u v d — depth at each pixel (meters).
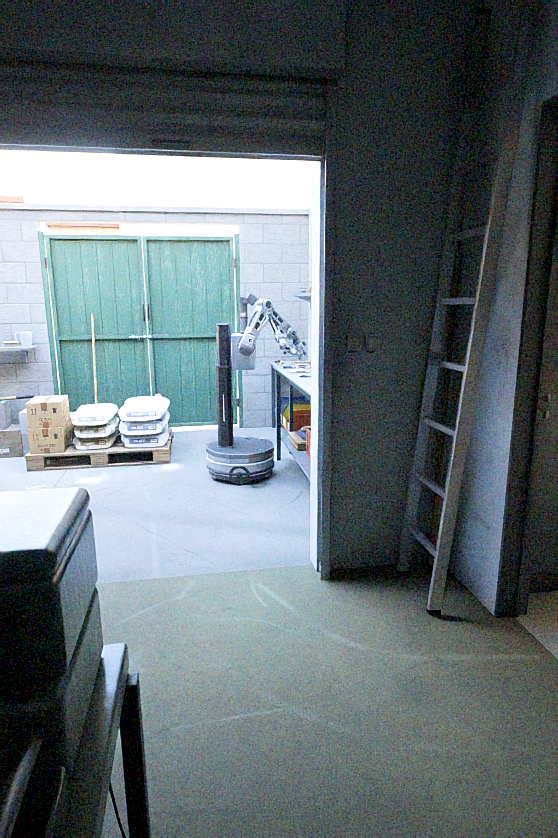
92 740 0.826
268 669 2.031
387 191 2.405
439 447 2.652
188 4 1.944
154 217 5.306
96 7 1.899
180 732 1.737
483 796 1.504
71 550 0.810
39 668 0.730
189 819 1.444
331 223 2.309
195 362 5.724
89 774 0.766
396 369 2.598
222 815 1.454
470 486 2.523
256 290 5.630
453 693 1.900
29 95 2.028
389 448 2.684
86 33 1.911
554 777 1.562
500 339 2.227
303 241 5.600
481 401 2.394
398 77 2.307
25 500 0.884
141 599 2.518
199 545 3.074
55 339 5.404
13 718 0.697
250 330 3.820
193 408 5.829
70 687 0.756
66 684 0.745
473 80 2.236
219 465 4.088
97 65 2.042
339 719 1.785
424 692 1.905
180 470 4.453
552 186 1.963
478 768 1.594
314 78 2.180
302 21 2.019
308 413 5.131
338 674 2.001
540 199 1.966
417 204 2.440
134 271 5.420
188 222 5.372
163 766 1.610
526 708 1.827
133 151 2.150
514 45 2.049
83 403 5.622
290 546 3.052
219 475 4.113
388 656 2.100
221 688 1.933
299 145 2.212
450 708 1.830
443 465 2.756
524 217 2.034
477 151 2.338
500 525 2.287
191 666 2.051
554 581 2.552
